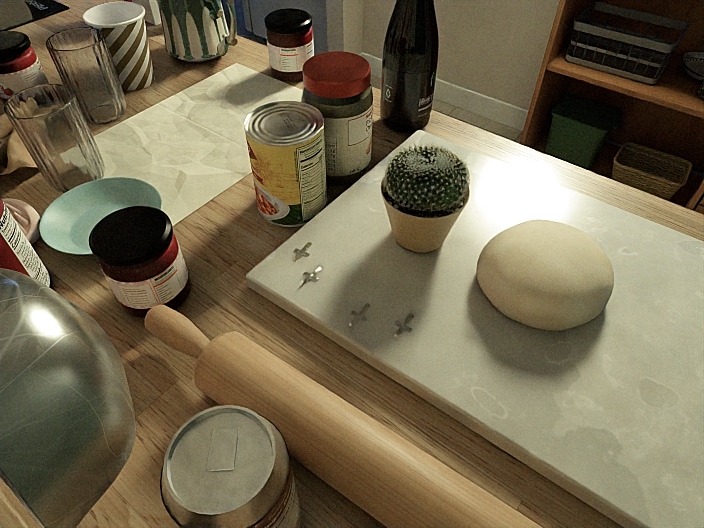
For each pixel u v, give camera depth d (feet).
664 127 6.273
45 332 0.420
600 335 1.401
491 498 1.033
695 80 5.317
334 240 1.649
